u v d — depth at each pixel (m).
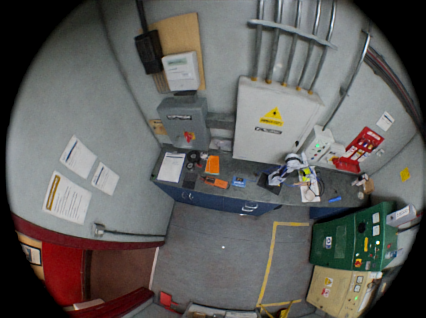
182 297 1.126
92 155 0.525
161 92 0.669
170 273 1.327
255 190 1.021
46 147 0.213
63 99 0.250
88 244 0.428
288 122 0.598
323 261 0.939
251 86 0.493
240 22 0.315
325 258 0.933
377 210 0.452
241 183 1.013
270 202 0.962
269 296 1.070
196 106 0.677
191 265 1.403
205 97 0.722
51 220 0.213
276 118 0.600
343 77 0.343
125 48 0.421
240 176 1.089
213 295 1.156
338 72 0.339
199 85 0.615
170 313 0.891
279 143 0.754
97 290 0.869
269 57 0.435
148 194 1.189
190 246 1.545
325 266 0.858
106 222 0.637
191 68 0.492
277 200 0.965
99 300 0.701
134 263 1.354
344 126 0.584
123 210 0.830
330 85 0.423
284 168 0.797
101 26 0.215
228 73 0.563
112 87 0.549
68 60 0.170
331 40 0.224
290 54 0.356
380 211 0.412
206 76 0.598
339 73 0.340
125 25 0.286
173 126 0.817
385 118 0.314
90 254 1.245
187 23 0.329
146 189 1.150
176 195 1.426
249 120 0.658
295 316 0.738
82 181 0.462
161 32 0.362
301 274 1.171
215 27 0.353
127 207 0.880
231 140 1.000
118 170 0.768
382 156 0.562
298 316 0.719
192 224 1.704
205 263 1.419
